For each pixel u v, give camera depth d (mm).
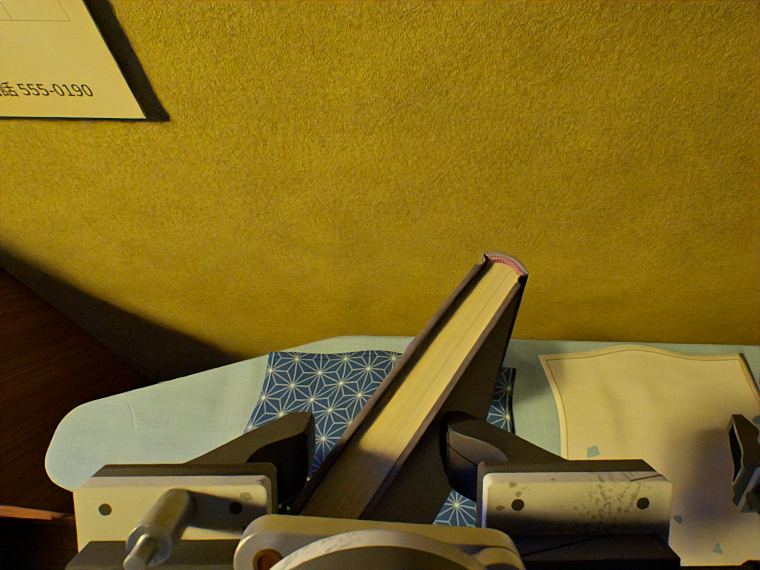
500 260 199
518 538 101
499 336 202
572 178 476
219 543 99
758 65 364
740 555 522
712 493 558
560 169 465
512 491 101
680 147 436
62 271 664
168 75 386
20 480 697
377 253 602
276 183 495
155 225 564
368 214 535
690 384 632
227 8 338
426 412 163
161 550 87
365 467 153
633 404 617
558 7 330
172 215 547
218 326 809
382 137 437
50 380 754
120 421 608
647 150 441
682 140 429
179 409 616
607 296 681
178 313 770
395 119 418
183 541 100
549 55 362
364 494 148
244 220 551
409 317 758
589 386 631
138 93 402
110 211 544
